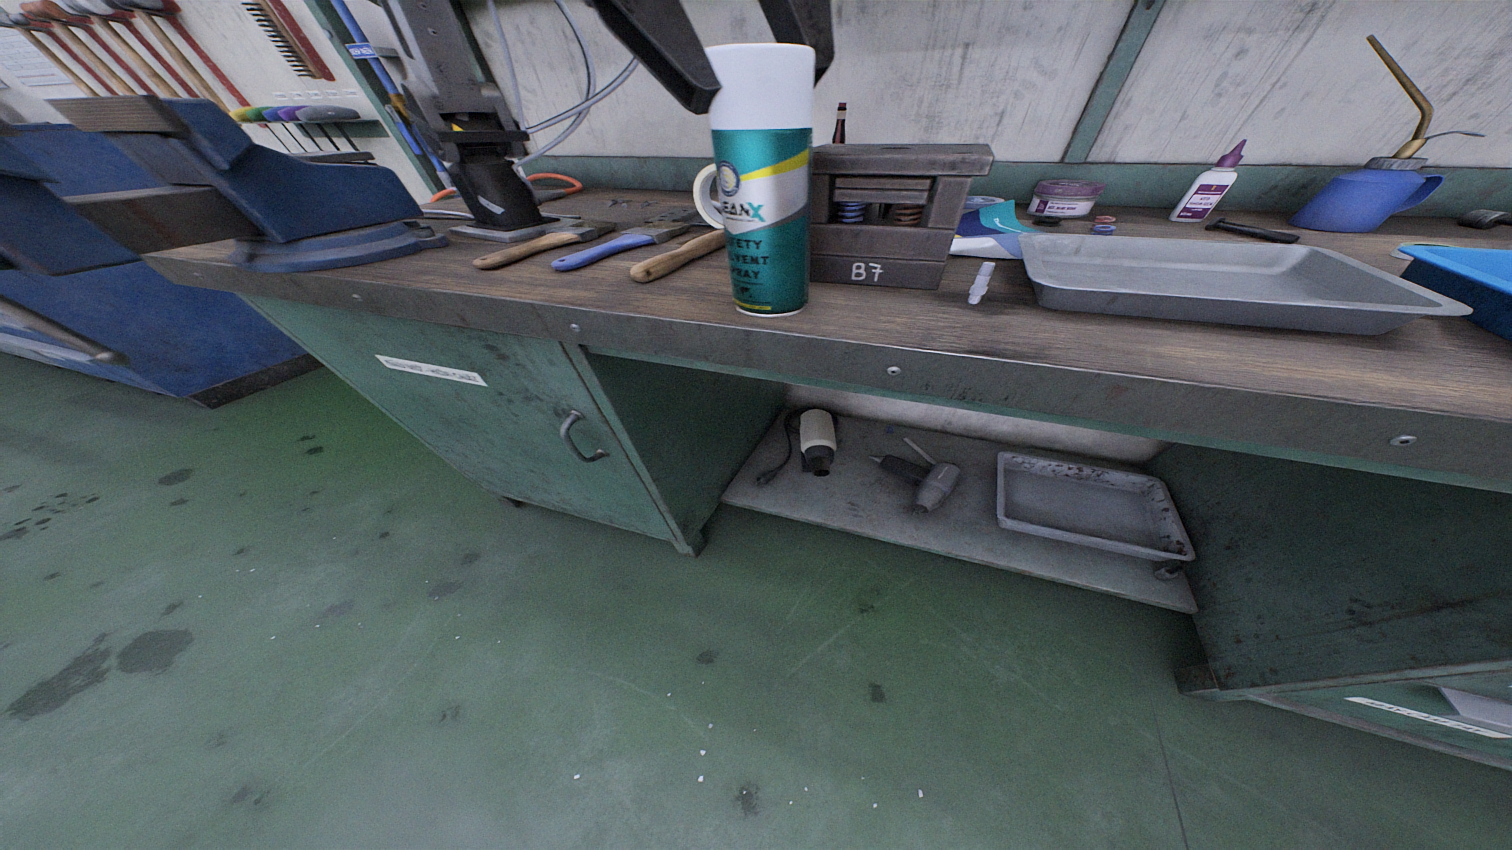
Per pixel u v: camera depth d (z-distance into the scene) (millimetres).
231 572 997
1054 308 340
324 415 1518
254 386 1639
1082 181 625
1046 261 440
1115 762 685
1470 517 467
